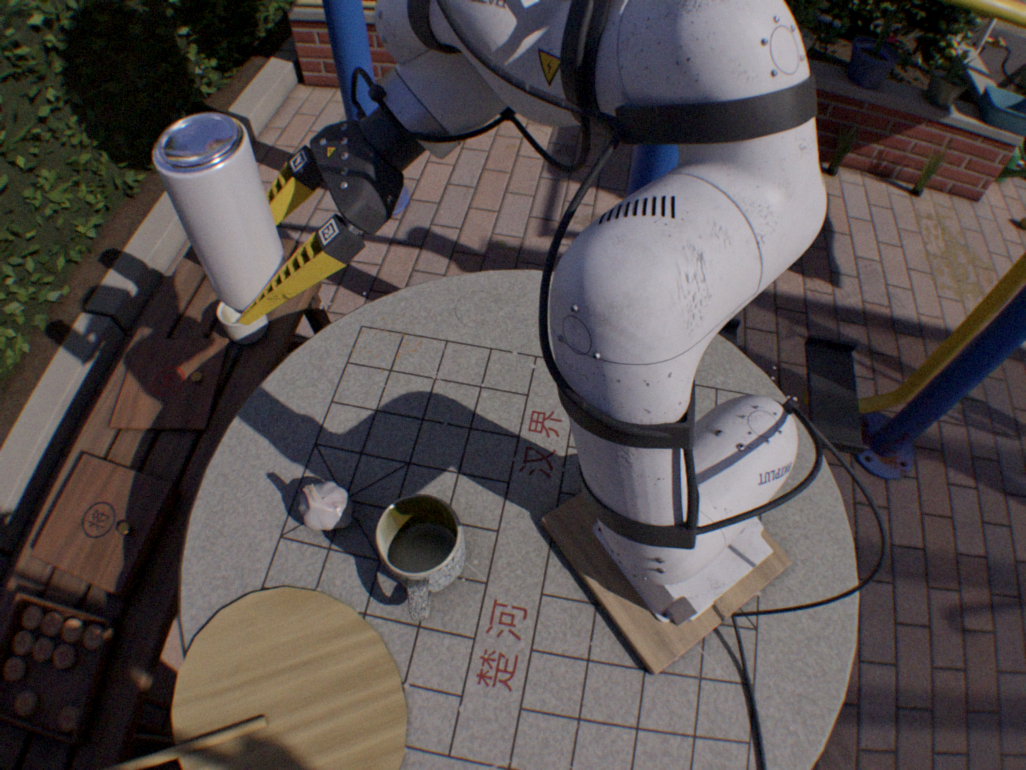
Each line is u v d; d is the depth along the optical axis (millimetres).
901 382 1668
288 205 502
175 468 1003
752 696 584
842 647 615
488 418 752
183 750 527
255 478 698
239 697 565
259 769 530
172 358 1107
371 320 823
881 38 1760
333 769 537
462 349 804
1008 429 1595
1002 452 1554
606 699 587
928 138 1974
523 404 764
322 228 449
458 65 400
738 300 281
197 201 380
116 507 916
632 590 634
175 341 1127
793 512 698
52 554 866
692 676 600
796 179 279
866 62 1797
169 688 1181
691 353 270
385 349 800
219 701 561
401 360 791
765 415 425
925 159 2049
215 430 1045
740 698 588
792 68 254
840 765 1142
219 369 1098
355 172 436
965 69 2079
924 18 2040
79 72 1467
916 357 1718
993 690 1212
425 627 619
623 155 2135
